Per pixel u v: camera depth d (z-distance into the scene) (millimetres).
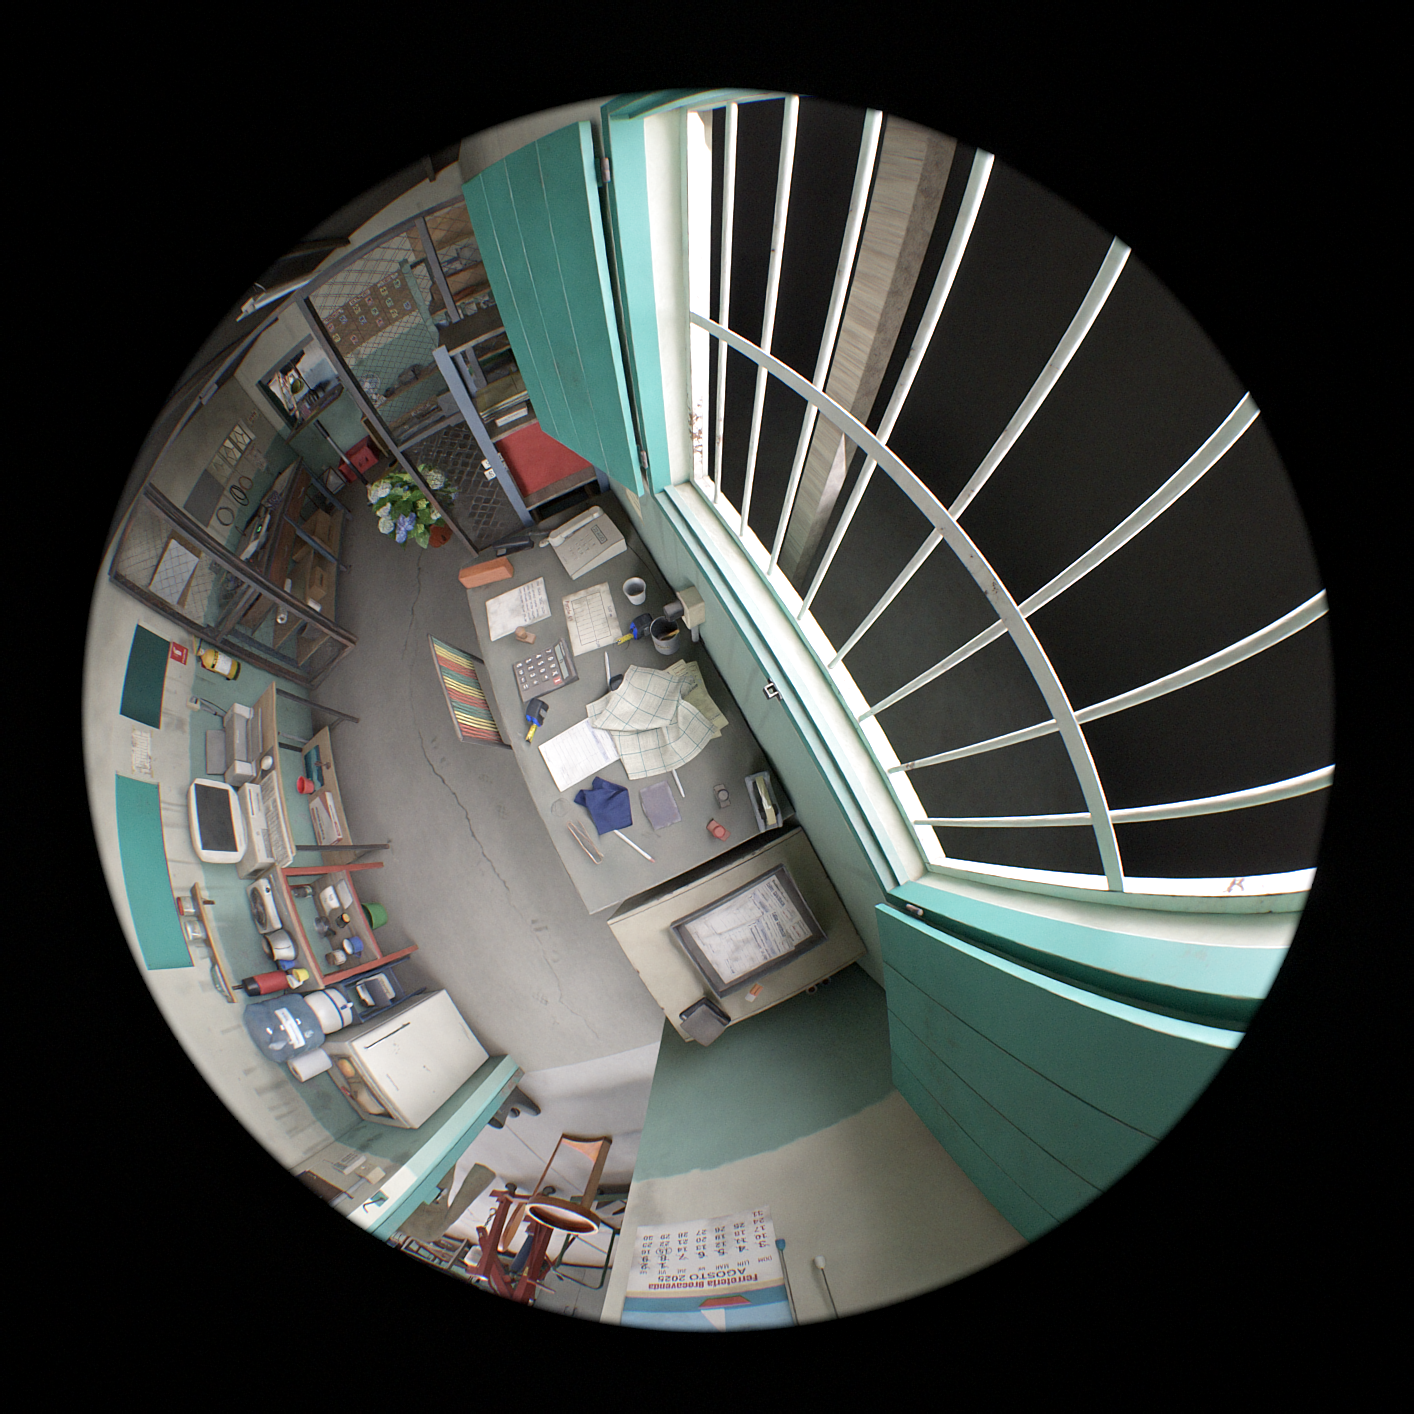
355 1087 553
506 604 1148
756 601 777
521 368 642
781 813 1020
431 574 2051
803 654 751
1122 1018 96
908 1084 430
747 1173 415
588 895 961
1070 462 1040
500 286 377
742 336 2547
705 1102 752
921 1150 306
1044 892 338
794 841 1040
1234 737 572
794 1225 219
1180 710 927
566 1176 1092
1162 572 825
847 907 976
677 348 489
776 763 995
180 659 621
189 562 490
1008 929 306
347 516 2192
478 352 1049
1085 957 181
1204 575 584
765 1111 636
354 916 1230
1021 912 315
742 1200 327
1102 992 147
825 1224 201
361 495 2315
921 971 433
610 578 1180
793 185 732
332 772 1579
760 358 373
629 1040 1457
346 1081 566
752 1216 267
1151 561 865
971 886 495
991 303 756
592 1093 1347
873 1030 798
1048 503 1308
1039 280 424
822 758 674
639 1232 239
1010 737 349
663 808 1007
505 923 1592
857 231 132
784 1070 795
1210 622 627
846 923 982
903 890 584
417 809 1710
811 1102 611
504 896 1626
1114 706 203
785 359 2365
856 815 650
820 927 936
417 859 1645
